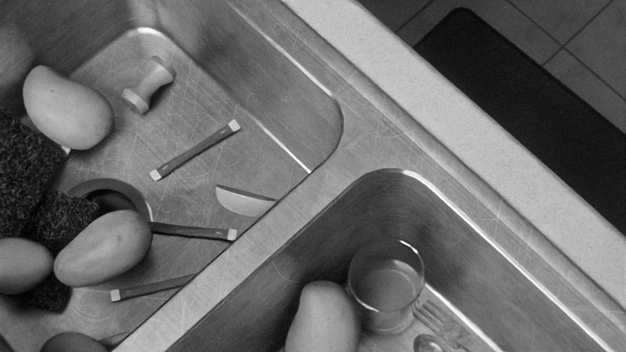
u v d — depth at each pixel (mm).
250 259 1179
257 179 1422
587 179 2192
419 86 1248
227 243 1392
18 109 1447
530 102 2253
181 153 1437
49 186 1425
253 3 1288
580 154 2211
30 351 1349
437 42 2306
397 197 1258
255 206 1392
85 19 1430
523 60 2287
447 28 2317
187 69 1479
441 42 2306
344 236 1279
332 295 1269
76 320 1362
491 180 1206
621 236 1182
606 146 2215
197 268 1382
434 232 1269
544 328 1215
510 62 2286
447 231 1242
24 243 1329
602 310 1149
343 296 1275
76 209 1398
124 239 1325
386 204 1271
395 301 1339
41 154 1407
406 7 2342
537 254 1173
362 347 1342
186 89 1469
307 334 1274
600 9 2331
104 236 1324
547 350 1245
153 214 1408
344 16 1282
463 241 1228
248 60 1350
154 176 1422
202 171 1427
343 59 1258
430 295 1362
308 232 1203
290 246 1193
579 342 1173
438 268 1325
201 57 1457
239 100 1454
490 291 1258
